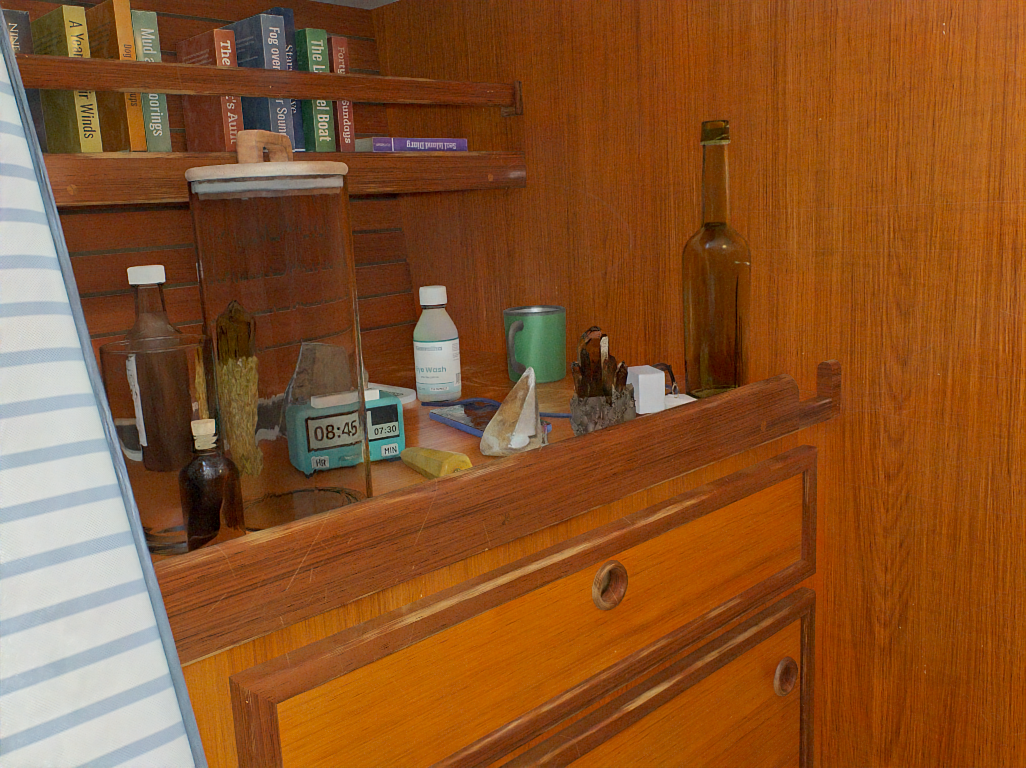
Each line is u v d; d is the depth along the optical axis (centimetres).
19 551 38.8
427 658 69.1
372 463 88.4
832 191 103.8
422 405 112.1
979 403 96.1
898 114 97.2
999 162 91.0
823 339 107.6
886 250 100.5
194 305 130.7
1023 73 88.2
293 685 60.6
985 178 92.1
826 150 103.5
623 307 128.4
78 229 119.0
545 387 119.7
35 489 39.9
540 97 133.1
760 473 96.8
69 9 97.2
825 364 105.6
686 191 117.8
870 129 99.6
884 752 110.7
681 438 87.0
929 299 98.0
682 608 90.9
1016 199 90.4
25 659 37.8
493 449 87.1
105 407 43.2
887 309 101.5
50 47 101.2
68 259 43.9
